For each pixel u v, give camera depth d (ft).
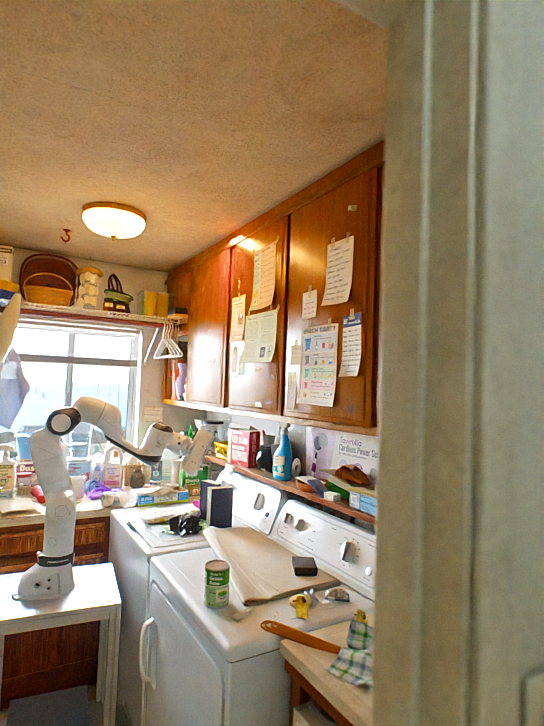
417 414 1.633
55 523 5.733
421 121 1.694
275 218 6.379
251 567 5.270
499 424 1.515
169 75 3.833
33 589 5.723
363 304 4.703
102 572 6.532
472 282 1.536
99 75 3.865
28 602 5.579
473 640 1.465
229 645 3.756
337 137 4.683
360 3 1.825
